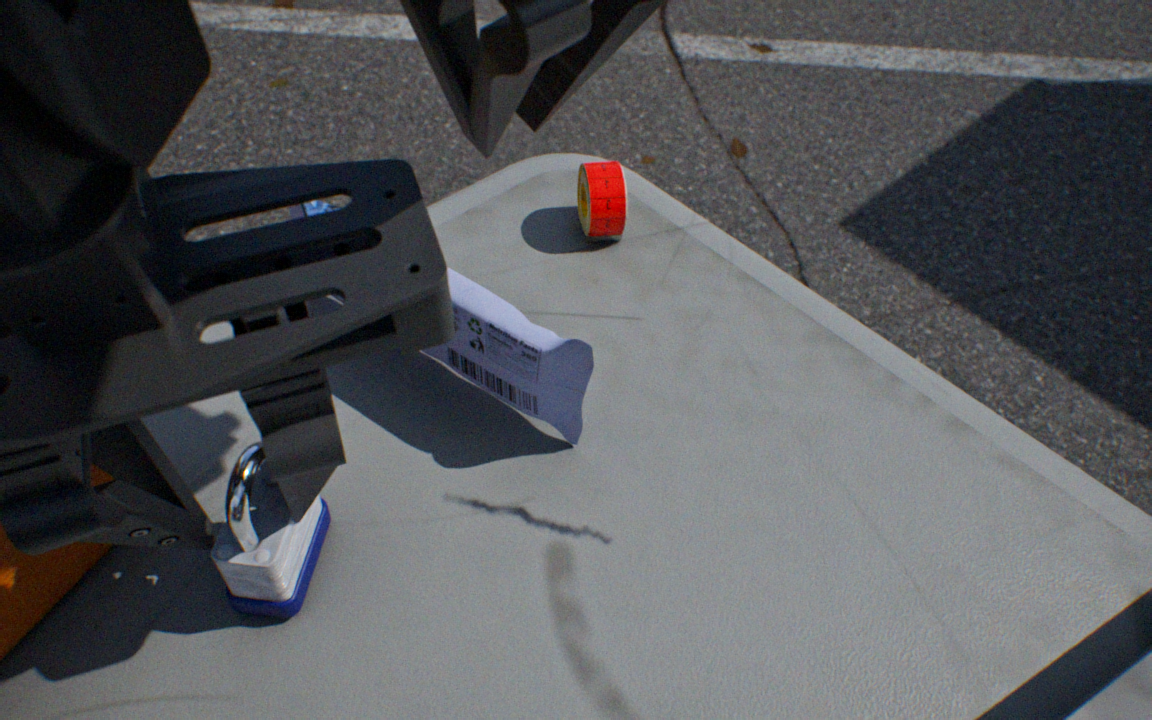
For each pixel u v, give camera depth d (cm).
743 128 183.1
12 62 11.6
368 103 180.1
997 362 142.0
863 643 29.7
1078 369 142.1
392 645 28.6
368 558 30.6
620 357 37.8
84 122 13.0
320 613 29.1
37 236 14.7
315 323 18.3
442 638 28.8
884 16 221.4
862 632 29.9
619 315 39.5
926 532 32.8
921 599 30.9
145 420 33.9
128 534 23.3
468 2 20.8
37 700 26.7
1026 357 143.2
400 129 174.7
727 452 34.7
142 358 17.7
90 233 15.0
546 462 33.8
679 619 29.8
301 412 21.1
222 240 19.5
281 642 28.4
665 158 174.0
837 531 32.6
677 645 29.2
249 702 27.1
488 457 33.8
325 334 18.2
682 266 42.0
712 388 36.9
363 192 20.5
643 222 44.0
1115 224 169.1
